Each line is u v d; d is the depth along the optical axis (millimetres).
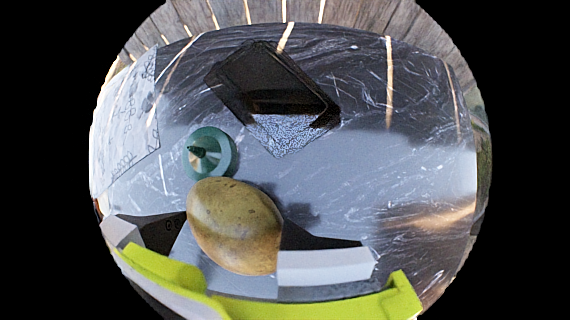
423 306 153
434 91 201
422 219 178
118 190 180
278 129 189
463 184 183
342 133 190
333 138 190
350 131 191
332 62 202
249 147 188
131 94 199
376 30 615
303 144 188
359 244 76
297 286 61
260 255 114
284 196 182
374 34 212
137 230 71
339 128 191
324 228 178
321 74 200
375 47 208
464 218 175
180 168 185
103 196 177
